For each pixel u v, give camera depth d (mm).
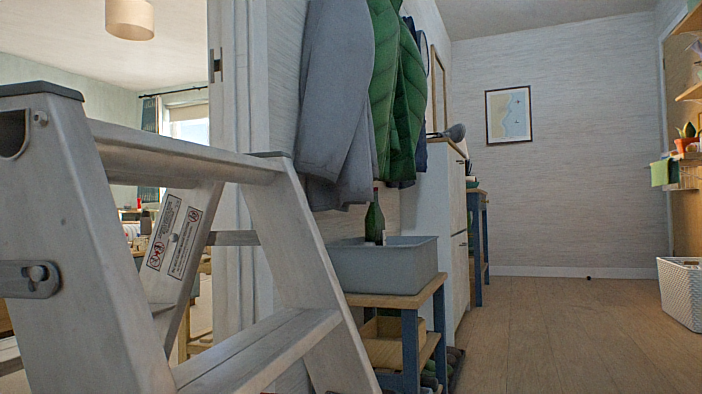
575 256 4005
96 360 281
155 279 731
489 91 4275
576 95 4028
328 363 648
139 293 301
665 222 3735
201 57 4681
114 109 5580
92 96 5293
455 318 2183
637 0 3650
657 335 2204
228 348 473
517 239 4183
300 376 1159
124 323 279
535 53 4158
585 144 3994
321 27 1166
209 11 1017
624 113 3890
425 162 1914
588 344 2094
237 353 459
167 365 298
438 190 2150
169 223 726
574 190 4019
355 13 1193
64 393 287
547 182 4100
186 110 5713
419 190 2184
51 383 290
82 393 283
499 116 4248
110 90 5535
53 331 291
